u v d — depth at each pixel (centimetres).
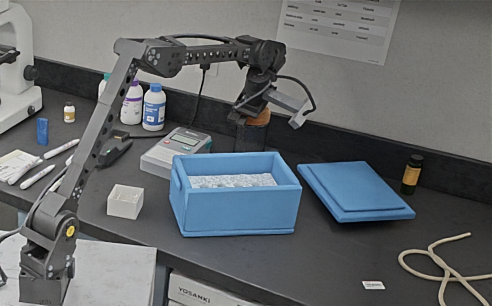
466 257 154.5
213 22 198.1
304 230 165.1
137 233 166.0
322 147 191.8
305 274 150.9
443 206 172.3
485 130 168.0
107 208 172.5
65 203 135.8
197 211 160.0
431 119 174.3
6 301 142.4
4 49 213.6
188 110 212.5
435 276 149.1
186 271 158.2
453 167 173.5
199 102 209.0
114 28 218.9
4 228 294.9
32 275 138.5
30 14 236.8
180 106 213.6
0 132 210.5
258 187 157.6
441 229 163.9
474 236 161.1
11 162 196.2
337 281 148.6
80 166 135.8
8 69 222.6
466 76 165.5
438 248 157.6
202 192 157.3
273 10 186.4
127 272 149.5
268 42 165.8
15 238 161.6
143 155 191.2
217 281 154.0
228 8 193.7
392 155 181.3
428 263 153.0
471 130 169.9
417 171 173.2
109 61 225.5
